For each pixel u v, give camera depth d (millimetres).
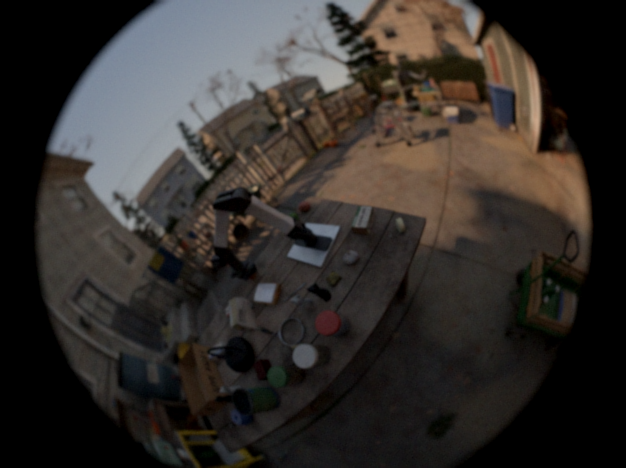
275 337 537
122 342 760
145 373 566
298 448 430
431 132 2127
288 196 3021
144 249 3393
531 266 323
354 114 4371
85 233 958
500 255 694
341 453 326
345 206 814
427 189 1519
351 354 384
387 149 2422
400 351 807
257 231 2791
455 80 2099
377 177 2085
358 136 3374
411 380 617
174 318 1964
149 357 1062
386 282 481
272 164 3265
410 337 836
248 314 617
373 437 382
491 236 824
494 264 706
